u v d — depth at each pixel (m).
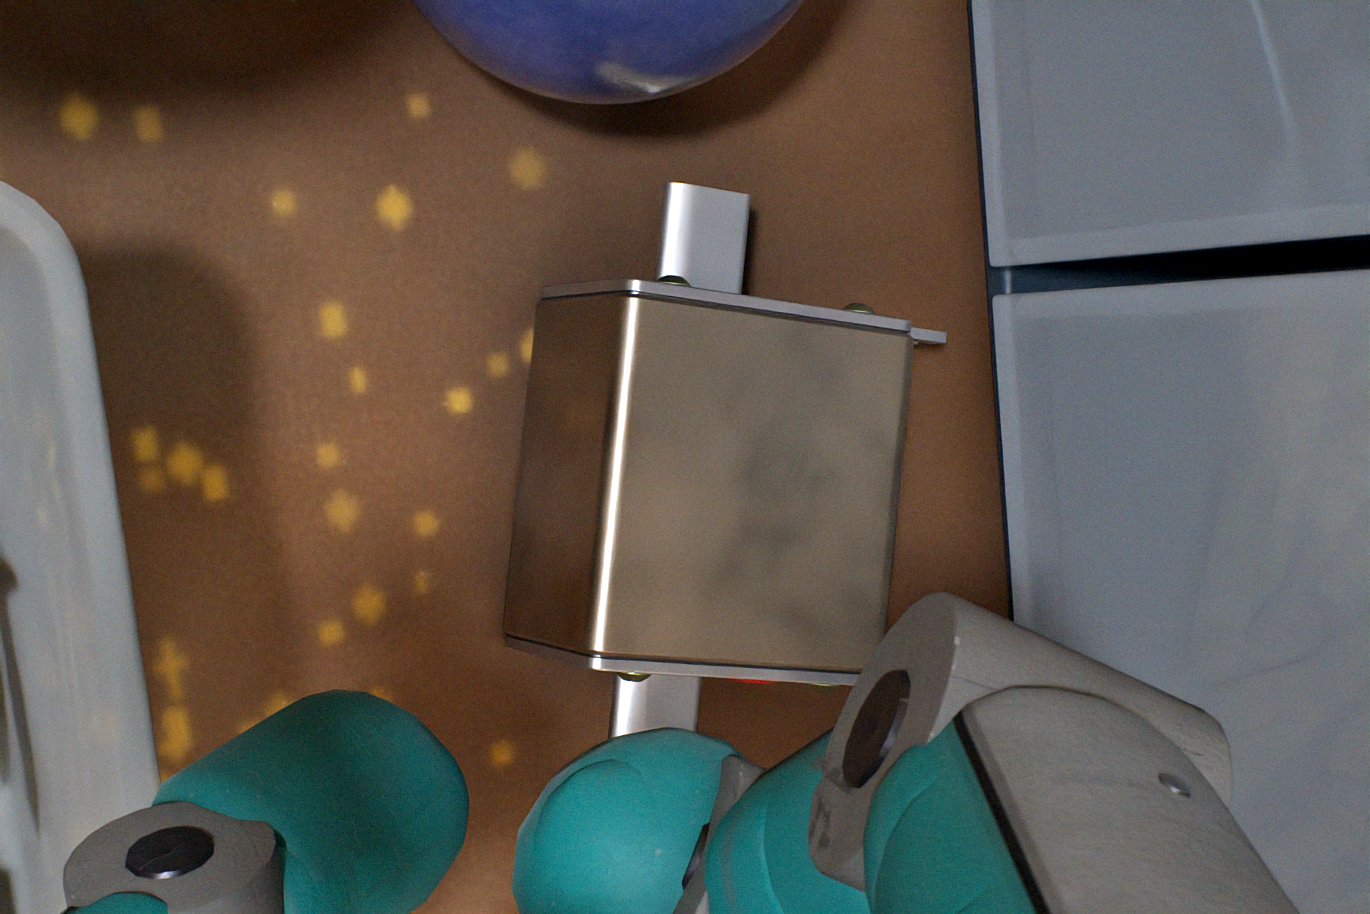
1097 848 0.117
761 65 0.315
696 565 0.279
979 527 0.334
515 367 0.299
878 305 0.325
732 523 0.281
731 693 0.316
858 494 0.290
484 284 0.297
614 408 0.275
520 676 0.301
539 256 0.300
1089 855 0.117
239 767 0.211
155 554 0.277
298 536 0.286
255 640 0.284
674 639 0.278
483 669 0.298
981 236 0.333
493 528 0.298
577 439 0.282
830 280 0.321
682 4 0.251
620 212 0.306
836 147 0.321
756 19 0.260
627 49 0.256
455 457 0.295
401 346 0.292
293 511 0.285
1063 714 0.136
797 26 0.318
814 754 0.163
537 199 0.300
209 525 0.280
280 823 0.207
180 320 0.278
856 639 0.290
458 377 0.295
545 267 0.301
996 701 0.139
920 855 0.129
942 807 0.131
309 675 0.287
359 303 0.289
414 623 0.293
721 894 0.174
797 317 0.286
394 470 0.292
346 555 0.289
